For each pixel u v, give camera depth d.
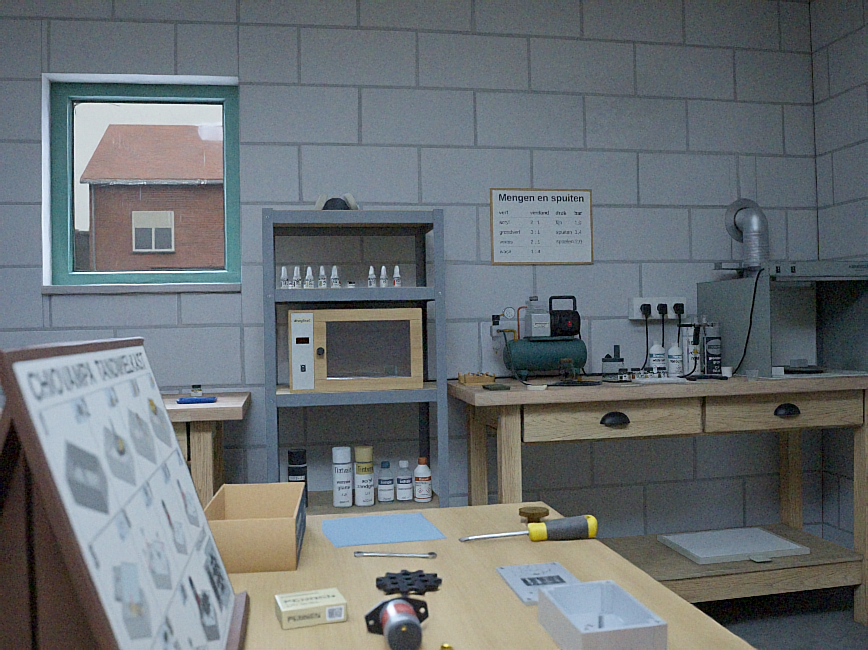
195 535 0.798
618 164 3.208
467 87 3.098
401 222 2.648
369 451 2.714
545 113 3.154
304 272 2.981
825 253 3.326
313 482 2.982
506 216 3.113
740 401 2.684
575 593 0.846
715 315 3.102
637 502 3.215
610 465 3.193
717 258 3.285
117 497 0.575
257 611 0.888
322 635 0.816
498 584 0.967
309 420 2.980
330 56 3.002
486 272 3.106
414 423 3.052
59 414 0.511
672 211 3.250
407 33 3.056
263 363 2.951
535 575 0.983
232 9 2.938
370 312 2.639
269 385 2.564
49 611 0.476
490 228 3.106
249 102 2.947
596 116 3.193
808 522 3.356
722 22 3.297
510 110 3.128
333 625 0.843
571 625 0.741
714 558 2.764
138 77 2.914
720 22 3.296
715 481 3.277
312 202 2.989
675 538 3.030
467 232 3.094
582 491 3.172
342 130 3.010
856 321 2.983
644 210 3.227
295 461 2.664
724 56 3.297
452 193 3.083
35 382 0.487
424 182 3.064
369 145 3.029
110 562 0.508
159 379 2.883
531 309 2.934
